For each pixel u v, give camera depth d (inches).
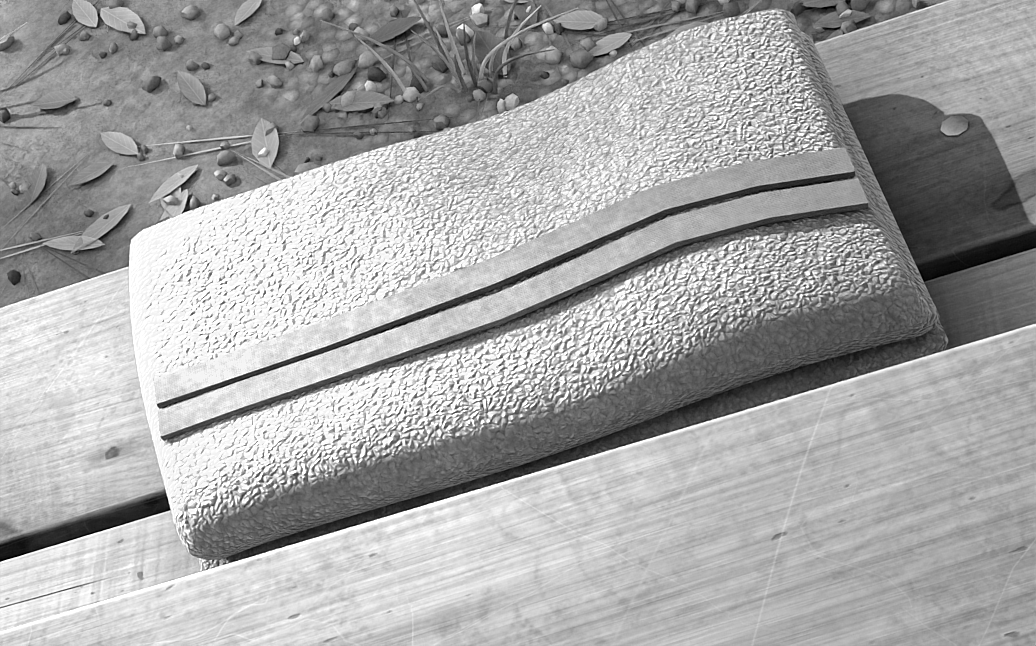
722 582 21.94
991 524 21.37
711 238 37.58
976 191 39.45
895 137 40.71
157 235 42.01
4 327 45.16
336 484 37.52
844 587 21.48
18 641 24.28
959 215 39.27
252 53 75.09
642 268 37.72
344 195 41.00
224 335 40.07
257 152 72.56
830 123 38.89
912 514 21.70
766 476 22.47
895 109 41.08
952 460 21.90
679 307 37.15
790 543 21.95
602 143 39.76
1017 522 21.30
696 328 36.89
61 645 24.06
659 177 38.64
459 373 37.98
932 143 40.36
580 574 22.51
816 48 42.54
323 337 39.19
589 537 22.72
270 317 40.01
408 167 41.00
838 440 22.44
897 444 22.20
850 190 37.59
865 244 37.06
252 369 39.26
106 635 23.95
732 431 22.90
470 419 37.39
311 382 38.64
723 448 22.82
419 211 40.22
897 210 39.76
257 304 40.26
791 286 36.79
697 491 22.63
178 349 40.20
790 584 21.69
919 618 21.05
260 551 38.73
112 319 44.34
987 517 21.43
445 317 38.55
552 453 37.61
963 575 21.16
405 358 38.48
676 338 36.95
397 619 22.89
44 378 44.01
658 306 37.29
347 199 40.92
